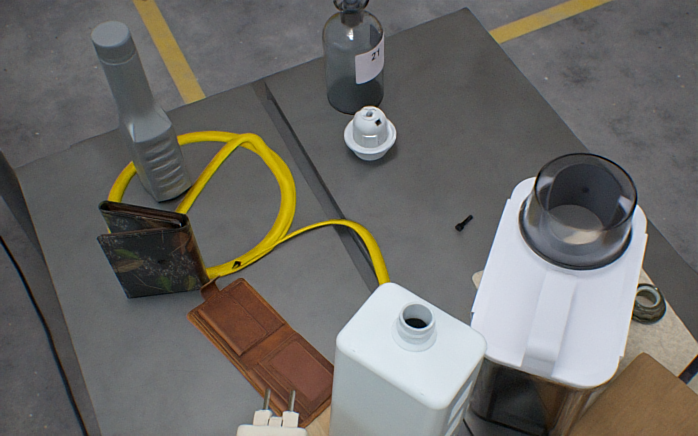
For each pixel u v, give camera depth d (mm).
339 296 822
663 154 1857
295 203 887
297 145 951
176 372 781
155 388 773
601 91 1969
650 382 738
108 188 907
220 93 1829
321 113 961
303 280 834
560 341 588
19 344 1635
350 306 816
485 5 2150
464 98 968
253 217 880
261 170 916
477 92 973
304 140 939
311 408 748
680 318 799
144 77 781
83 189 907
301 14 2152
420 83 984
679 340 781
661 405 728
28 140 1931
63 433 1530
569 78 1996
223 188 903
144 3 2188
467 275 832
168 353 793
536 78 2000
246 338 791
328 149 930
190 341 799
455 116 953
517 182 896
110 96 2004
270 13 2157
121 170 921
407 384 567
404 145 930
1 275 1725
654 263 834
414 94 974
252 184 905
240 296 820
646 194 1796
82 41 2113
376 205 884
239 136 942
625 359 772
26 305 1683
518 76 985
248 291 824
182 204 891
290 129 961
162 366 785
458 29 1034
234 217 881
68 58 2080
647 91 1964
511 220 680
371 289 840
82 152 937
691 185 1806
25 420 1546
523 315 629
